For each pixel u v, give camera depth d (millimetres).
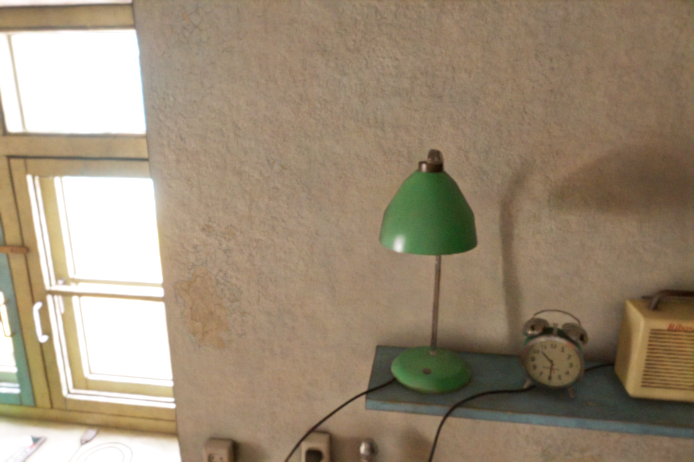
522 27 908
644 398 918
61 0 1152
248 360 1171
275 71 993
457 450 1149
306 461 1135
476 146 972
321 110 999
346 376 1143
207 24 990
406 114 977
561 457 1114
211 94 1024
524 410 886
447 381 938
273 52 985
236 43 991
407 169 1004
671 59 886
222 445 1211
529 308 1038
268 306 1128
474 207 1003
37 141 1328
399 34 942
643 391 905
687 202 942
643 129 921
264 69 996
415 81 959
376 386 957
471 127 965
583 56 906
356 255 1066
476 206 1002
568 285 1014
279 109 1011
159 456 1413
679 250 965
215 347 1175
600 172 951
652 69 895
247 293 1127
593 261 994
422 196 782
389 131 990
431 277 1053
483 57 930
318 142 1017
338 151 1015
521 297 1035
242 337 1158
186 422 1243
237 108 1024
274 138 1028
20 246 1412
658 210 953
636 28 882
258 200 1067
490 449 1136
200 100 1031
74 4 1213
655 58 890
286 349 1149
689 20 868
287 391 1176
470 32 923
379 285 1075
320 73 981
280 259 1094
